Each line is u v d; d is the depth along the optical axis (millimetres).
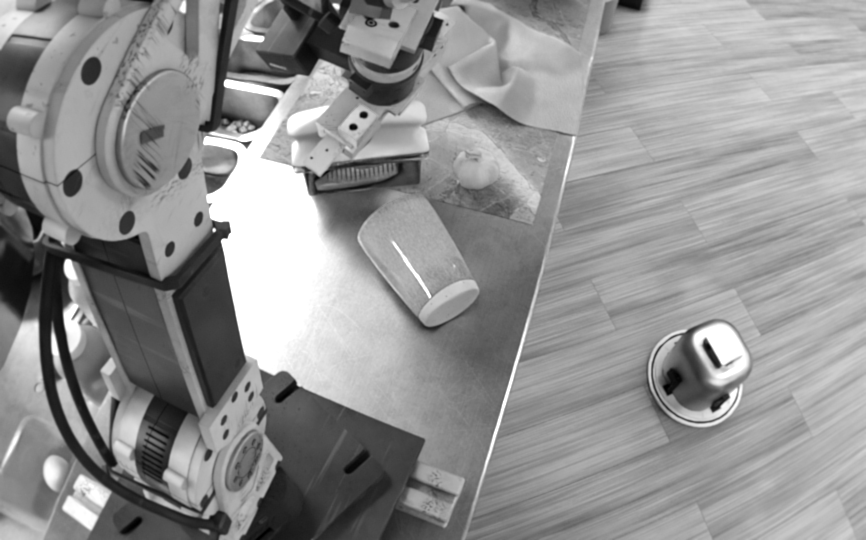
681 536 1414
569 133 756
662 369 1648
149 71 176
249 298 632
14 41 161
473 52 813
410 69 483
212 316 274
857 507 1410
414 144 652
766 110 2255
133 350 292
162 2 170
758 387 1628
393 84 492
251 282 642
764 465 1503
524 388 1641
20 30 162
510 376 589
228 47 208
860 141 2198
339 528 468
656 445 1549
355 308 627
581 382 1649
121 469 530
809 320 1742
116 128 171
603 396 1626
